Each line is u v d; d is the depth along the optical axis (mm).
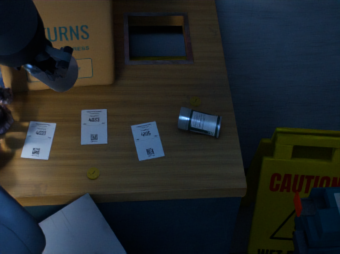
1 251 669
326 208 1172
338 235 1125
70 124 1230
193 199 1189
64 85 852
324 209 1141
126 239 1279
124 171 1166
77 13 1149
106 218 1210
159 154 1197
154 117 1258
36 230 707
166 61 1364
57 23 1158
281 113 1922
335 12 1629
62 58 701
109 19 1171
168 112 1270
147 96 1294
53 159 1172
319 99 1889
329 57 1755
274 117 1934
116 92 1295
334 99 1896
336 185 1665
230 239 1321
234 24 1625
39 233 712
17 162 1162
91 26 1179
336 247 1169
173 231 1273
